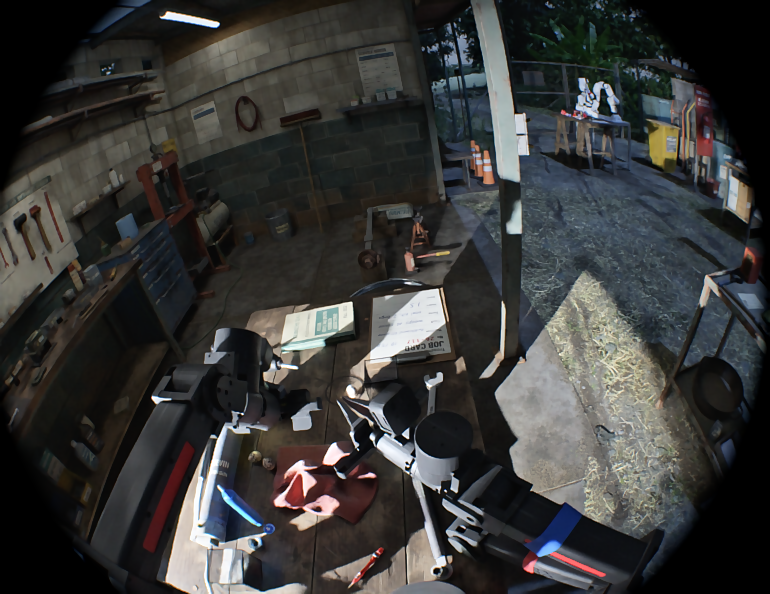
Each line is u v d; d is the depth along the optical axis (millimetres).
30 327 1450
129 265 2001
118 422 1758
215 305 3153
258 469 716
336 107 3545
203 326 2893
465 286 2667
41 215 1569
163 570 1098
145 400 2201
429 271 2933
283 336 1075
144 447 252
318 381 927
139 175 2579
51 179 1637
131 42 2320
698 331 1678
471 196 4197
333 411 834
